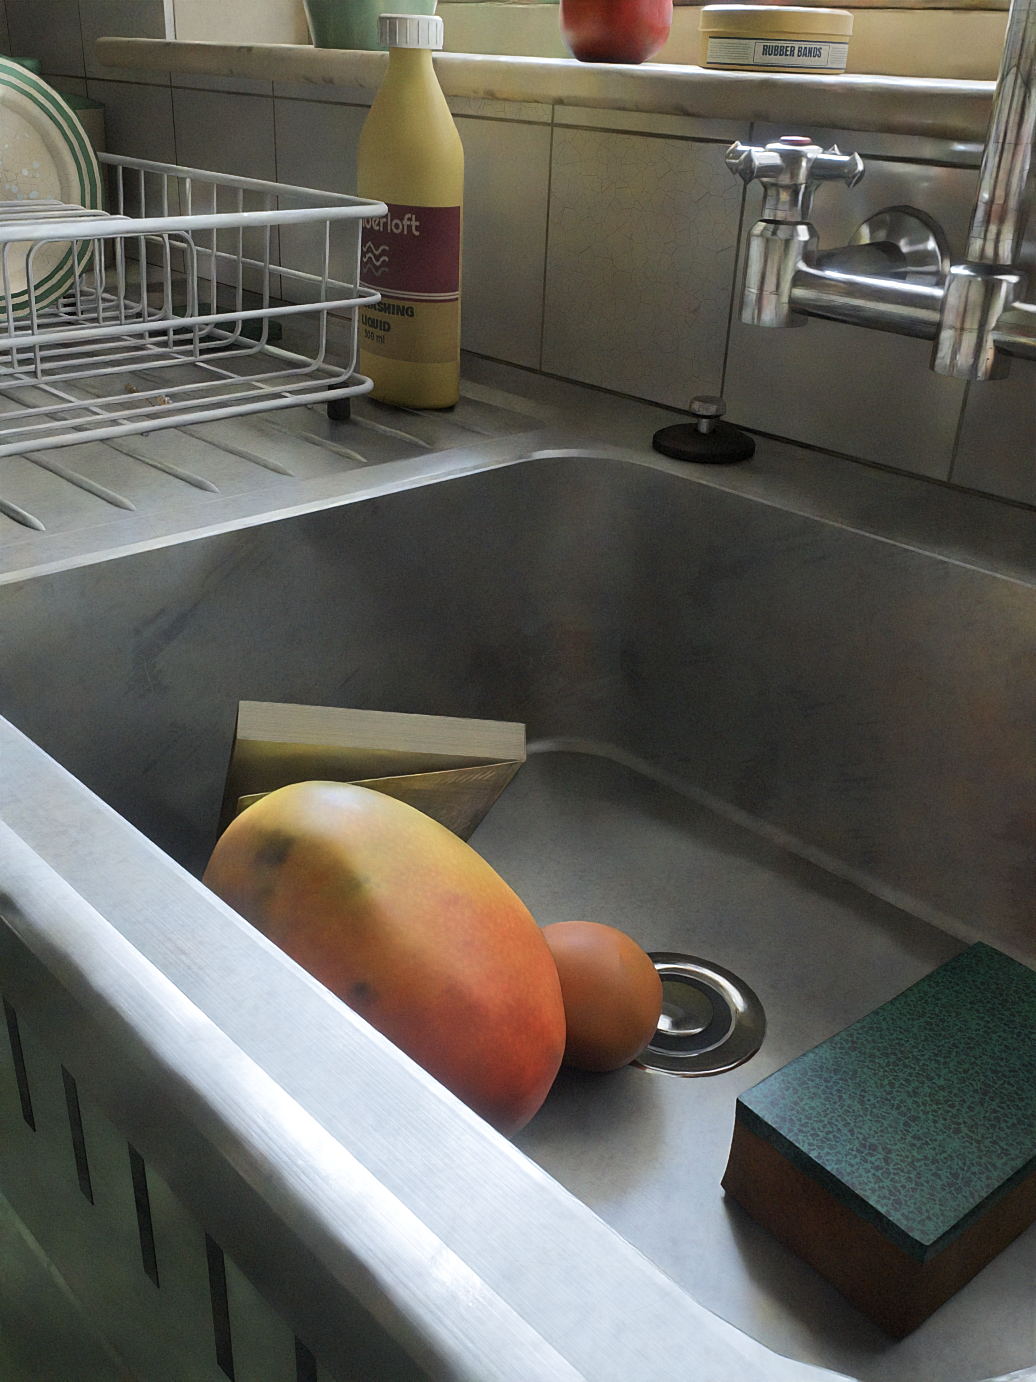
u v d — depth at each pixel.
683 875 0.644
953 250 0.626
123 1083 0.284
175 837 0.601
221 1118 0.257
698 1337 0.219
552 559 0.717
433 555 0.661
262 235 1.039
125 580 0.545
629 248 0.770
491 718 0.727
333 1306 0.234
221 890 0.417
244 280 1.075
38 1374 0.528
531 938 0.441
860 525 0.605
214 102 1.035
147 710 0.571
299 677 0.624
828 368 0.694
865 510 0.624
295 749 0.470
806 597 0.633
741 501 0.648
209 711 0.594
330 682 0.638
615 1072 0.518
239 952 0.306
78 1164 0.399
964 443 0.650
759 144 0.686
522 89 0.741
